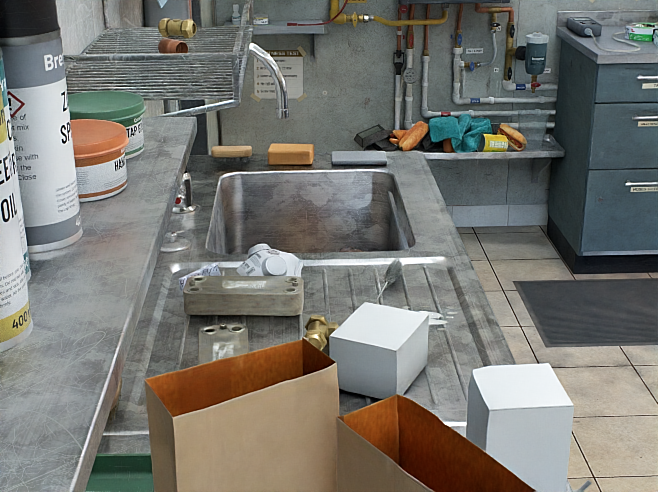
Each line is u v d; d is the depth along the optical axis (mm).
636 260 3885
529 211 4371
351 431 751
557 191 4092
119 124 859
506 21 4024
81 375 553
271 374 884
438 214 2003
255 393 804
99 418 519
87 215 793
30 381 547
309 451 859
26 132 687
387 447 806
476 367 1430
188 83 1232
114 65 1345
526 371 1079
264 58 1919
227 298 1577
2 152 553
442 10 3918
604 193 3700
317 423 853
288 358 888
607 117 3590
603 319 3519
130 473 1171
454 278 1714
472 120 4051
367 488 750
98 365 564
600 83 3542
